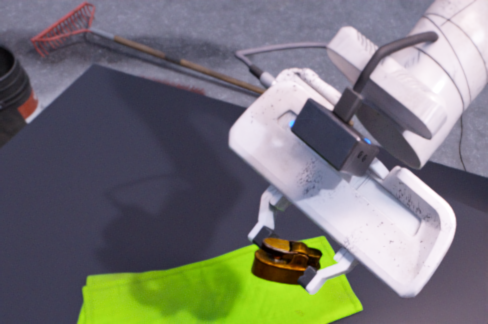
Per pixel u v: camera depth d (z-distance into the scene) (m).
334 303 0.581
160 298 0.552
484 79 0.296
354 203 0.302
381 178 0.298
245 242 0.620
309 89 0.321
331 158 0.236
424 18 0.286
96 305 0.535
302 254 0.325
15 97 1.436
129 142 0.687
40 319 0.519
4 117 1.443
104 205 0.618
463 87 0.287
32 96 1.511
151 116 0.724
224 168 0.687
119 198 0.628
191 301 0.553
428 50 0.276
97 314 0.529
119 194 0.631
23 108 1.477
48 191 0.616
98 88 0.740
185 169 0.674
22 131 0.667
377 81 0.241
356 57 0.244
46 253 0.566
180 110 0.741
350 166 0.245
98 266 0.567
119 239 0.592
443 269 0.646
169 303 0.550
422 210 0.291
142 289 0.553
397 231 0.297
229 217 0.639
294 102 0.309
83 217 0.602
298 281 0.320
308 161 0.308
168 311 0.544
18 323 0.513
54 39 1.935
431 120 0.240
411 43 0.249
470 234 0.690
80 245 0.579
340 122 0.231
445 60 0.275
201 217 0.631
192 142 0.707
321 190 0.306
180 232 0.612
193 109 0.747
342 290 0.598
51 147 0.659
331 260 0.617
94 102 0.722
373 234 0.299
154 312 0.541
